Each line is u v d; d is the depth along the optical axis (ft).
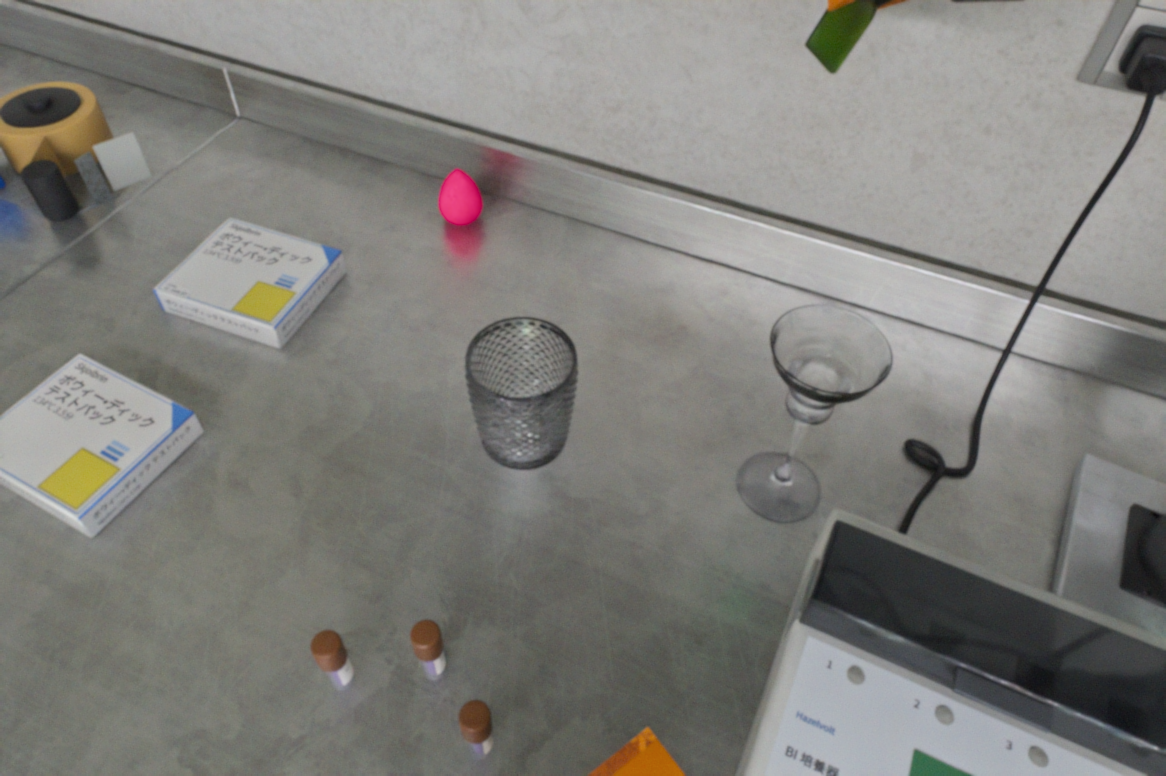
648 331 2.438
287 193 2.817
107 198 2.753
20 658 1.749
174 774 1.609
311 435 2.154
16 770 1.605
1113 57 1.958
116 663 1.748
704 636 1.826
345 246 2.647
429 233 2.701
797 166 2.526
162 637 1.788
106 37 3.105
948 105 2.216
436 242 2.673
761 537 1.995
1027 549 1.994
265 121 3.063
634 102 2.606
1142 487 2.052
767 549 1.974
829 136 2.416
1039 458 2.174
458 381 2.290
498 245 2.672
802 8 2.199
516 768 1.635
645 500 2.054
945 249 2.514
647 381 2.310
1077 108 2.091
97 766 1.615
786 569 1.940
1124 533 1.964
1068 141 2.154
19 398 2.204
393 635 1.807
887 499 2.077
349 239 2.670
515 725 1.689
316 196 2.811
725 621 1.851
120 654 1.761
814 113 2.387
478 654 1.784
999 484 2.116
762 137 2.507
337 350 2.352
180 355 2.322
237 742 1.652
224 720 1.679
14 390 2.221
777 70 2.344
